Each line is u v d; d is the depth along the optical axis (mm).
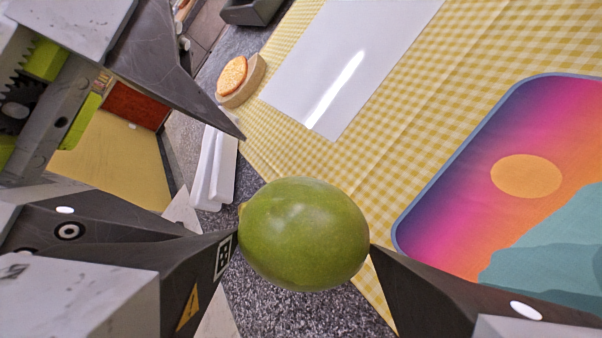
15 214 67
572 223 112
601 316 98
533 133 134
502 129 144
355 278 168
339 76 262
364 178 194
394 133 193
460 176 149
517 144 137
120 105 2971
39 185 82
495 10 179
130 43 74
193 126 496
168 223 100
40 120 77
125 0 70
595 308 99
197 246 64
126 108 3032
